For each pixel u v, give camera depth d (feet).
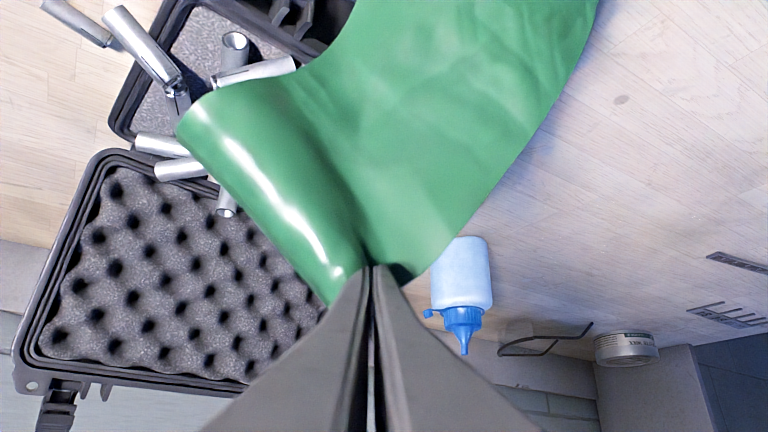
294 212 0.294
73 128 1.320
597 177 1.479
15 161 1.471
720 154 1.360
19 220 1.830
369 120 0.396
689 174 1.453
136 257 0.991
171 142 0.951
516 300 2.534
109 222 0.960
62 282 0.907
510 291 2.412
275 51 0.767
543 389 3.380
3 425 1.783
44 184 1.589
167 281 1.058
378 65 0.416
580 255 2.002
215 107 0.291
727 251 1.936
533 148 1.356
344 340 0.217
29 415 1.836
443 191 0.383
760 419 5.087
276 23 0.720
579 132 1.288
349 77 0.410
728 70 1.080
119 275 0.991
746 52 1.033
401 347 0.211
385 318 0.241
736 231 1.779
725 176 1.458
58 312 0.919
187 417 2.132
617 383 3.590
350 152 0.374
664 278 2.211
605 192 1.556
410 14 0.425
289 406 0.169
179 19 0.712
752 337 5.851
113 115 0.911
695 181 1.486
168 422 2.083
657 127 1.262
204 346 1.077
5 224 1.864
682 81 1.114
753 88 1.128
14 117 1.283
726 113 1.207
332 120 0.378
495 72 0.421
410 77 0.412
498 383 3.169
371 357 2.720
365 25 0.425
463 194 0.387
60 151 1.419
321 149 0.347
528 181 1.508
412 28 0.423
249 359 1.135
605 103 1.186
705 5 0.933
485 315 2.784
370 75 0.413
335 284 0.293
